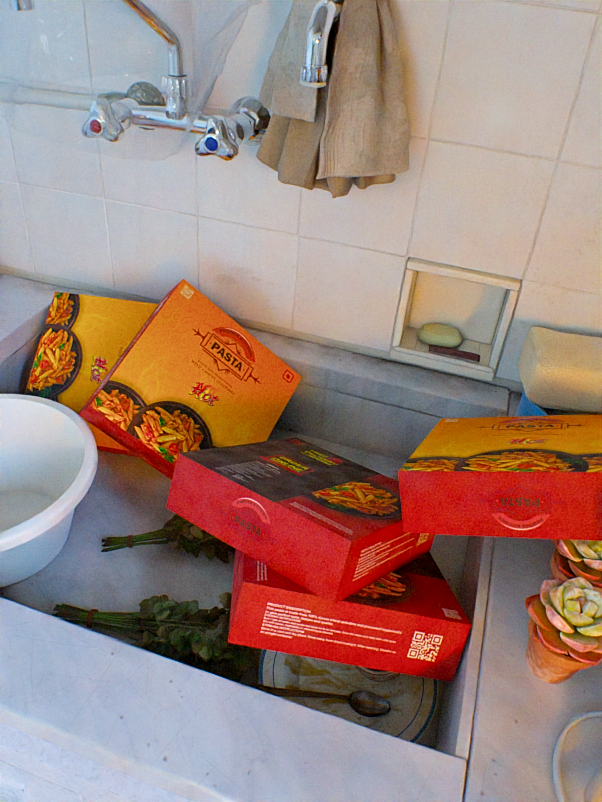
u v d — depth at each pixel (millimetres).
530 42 668
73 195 955
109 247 990
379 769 486
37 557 729
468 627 579
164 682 531
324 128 657
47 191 965
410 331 963
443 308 937
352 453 975
